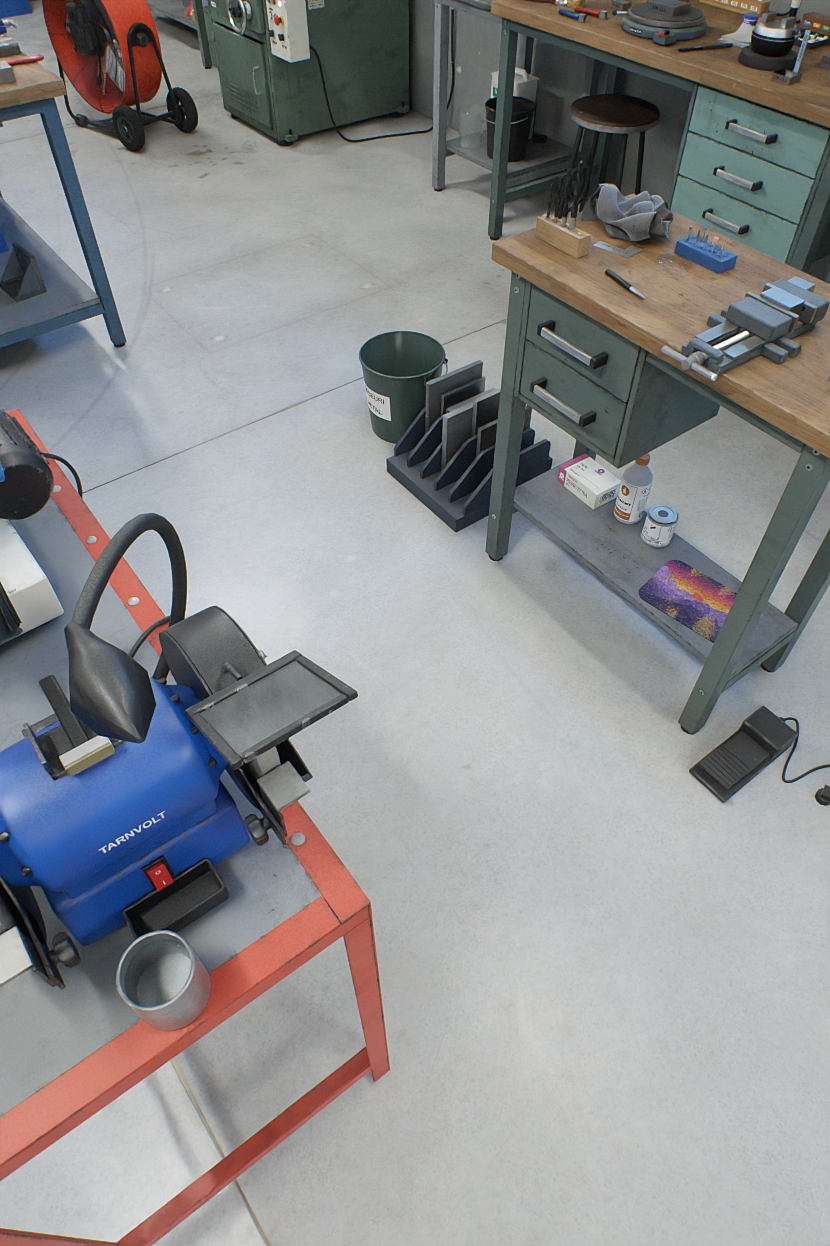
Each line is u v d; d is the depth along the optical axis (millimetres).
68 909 692
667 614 1803
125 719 537
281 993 1471
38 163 4005
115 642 983
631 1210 1259
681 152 2529
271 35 3667
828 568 1658
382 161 4009
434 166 3693
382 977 1490
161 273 3245
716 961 1509
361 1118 1342
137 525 669
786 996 1468
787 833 1677
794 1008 1454
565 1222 1249
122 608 1019
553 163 3531
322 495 2364
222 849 777
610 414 1550
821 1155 1306
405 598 2102
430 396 2295
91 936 729
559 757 1795
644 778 1761
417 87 4372
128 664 562
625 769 1776
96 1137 1321
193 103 4134
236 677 634
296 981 1485
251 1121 1338
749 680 1934
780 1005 1458
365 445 2517
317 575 2155
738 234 2505
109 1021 705
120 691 543
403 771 1772
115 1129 1329
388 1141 1320
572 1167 1297
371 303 3088
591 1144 1318
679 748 1811
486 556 2203
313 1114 1238
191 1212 1158
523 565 2181
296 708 1878
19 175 3907
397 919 1560
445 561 2190
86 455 2484
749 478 2421
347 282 3196
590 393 1568
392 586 2129
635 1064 1396
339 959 1511
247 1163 1179
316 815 1703
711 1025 1436
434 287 3171
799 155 2239
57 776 633
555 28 2651
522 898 1588
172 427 2576
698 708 1754
